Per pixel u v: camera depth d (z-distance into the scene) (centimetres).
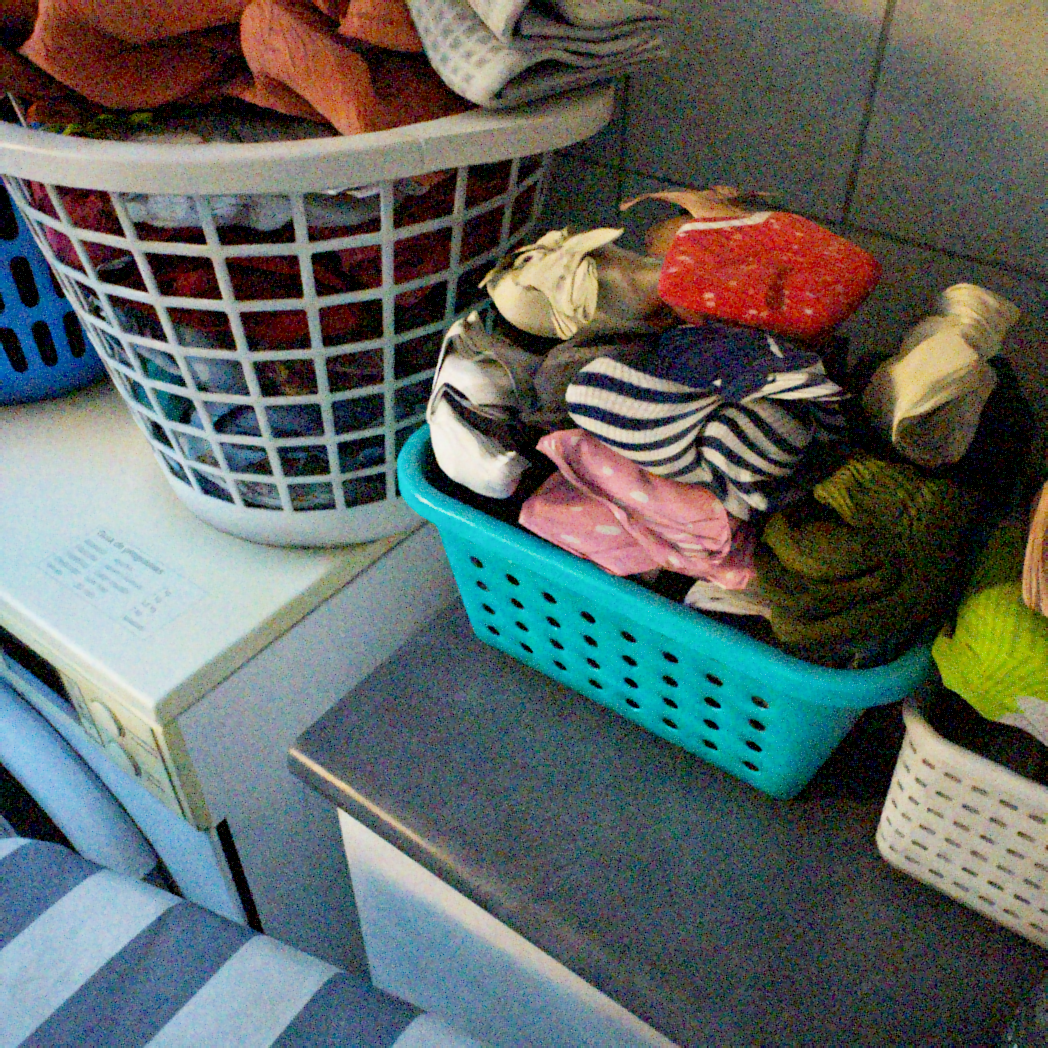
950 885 47.2
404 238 58.7
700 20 73.3
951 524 39.4
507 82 53.5
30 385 89.5
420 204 61.9
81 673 68.9
